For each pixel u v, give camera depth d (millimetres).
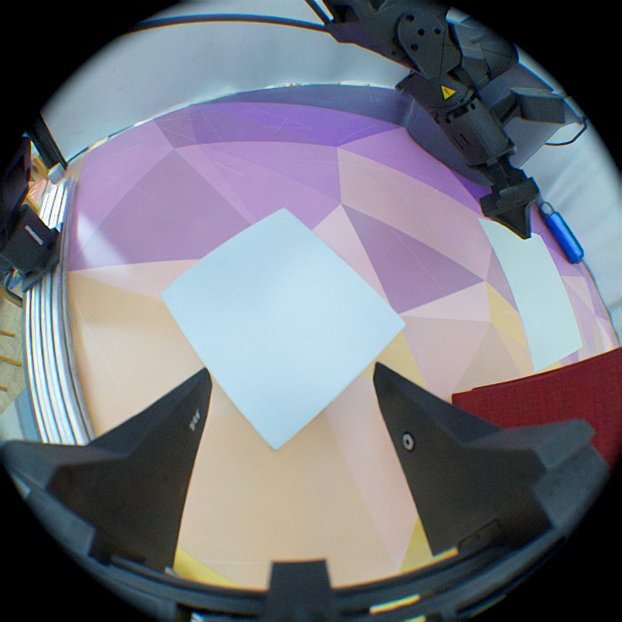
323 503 142
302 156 270
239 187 236
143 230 204
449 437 52
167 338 171
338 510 141
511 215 171
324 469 152
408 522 139
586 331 250
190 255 199
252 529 128
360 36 82
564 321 242
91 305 169
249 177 244
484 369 195
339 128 315
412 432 70
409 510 144
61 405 117
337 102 367
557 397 80
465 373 191
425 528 56
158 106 285
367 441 163
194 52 226
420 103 146
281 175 250
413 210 257
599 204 237
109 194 219
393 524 138
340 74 416
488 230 272
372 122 344
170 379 161
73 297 168
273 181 245
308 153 274
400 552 128
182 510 59
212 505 131
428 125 286
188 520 123
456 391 184
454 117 137
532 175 380
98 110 216
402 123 366
